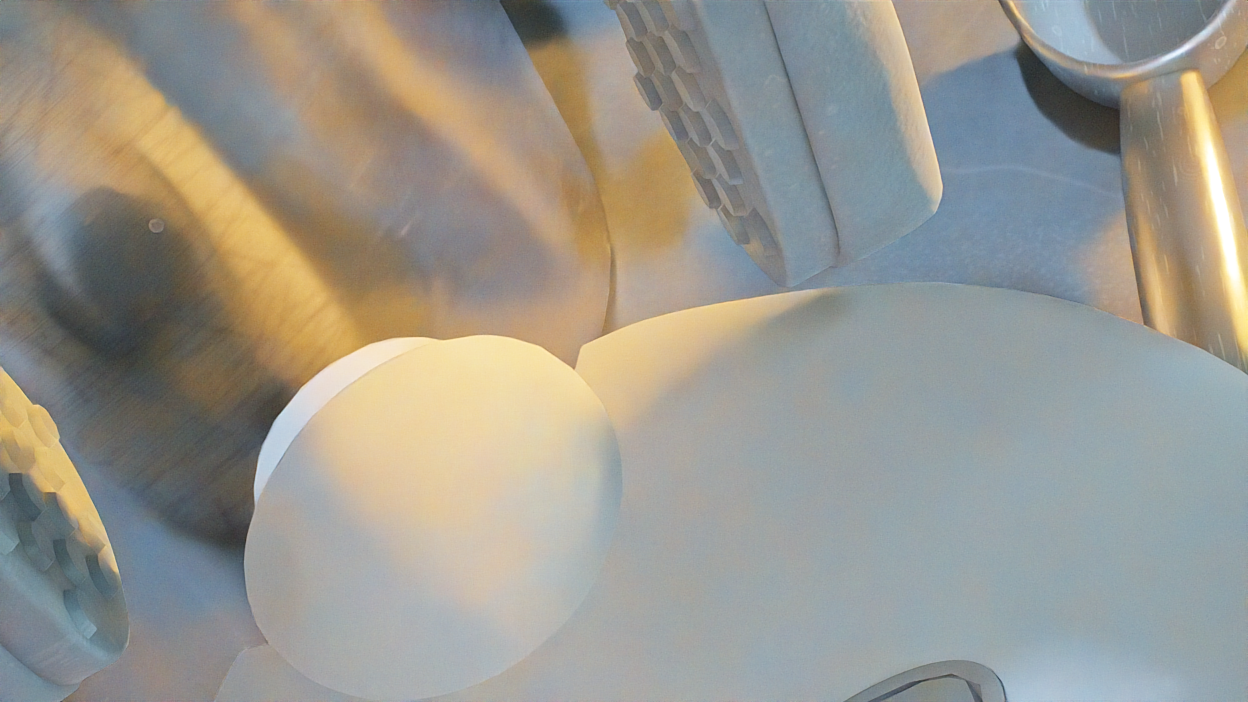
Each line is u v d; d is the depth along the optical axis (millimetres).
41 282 191
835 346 156
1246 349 205
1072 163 254
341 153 215
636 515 150
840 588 130
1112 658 114
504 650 145
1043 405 136
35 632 92
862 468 140
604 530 150
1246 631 112
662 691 132
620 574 145
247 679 170
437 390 164
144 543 216
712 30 86
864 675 123
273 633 167
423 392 163
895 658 123
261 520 166
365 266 221
